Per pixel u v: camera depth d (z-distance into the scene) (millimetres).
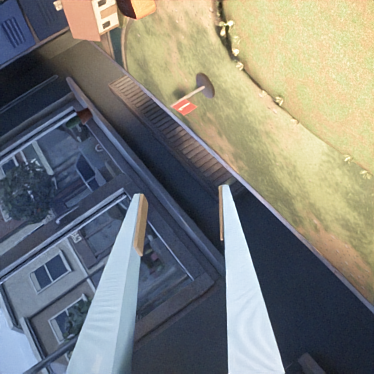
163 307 1305
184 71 517
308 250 1300
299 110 266
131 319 149
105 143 1847
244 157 521
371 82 188
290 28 218
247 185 574
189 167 1533
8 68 2178
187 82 533
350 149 240
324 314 1162
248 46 271
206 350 1164
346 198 355
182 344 1188
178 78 553
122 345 135
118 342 131
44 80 2185
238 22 261
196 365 1141
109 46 780
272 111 381
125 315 143
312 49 213
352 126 224
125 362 135
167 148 1646
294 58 234
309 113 257
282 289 1237
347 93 210
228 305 132
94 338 132
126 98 1864
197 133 634
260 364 114
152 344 1203
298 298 1209
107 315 138
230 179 1475
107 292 146
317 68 220
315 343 1114
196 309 1249
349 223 377
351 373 1039
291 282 1245
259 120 418
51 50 2287
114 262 156
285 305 1204
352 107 214
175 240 1451
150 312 1302
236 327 125
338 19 180
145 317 1293
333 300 1182
